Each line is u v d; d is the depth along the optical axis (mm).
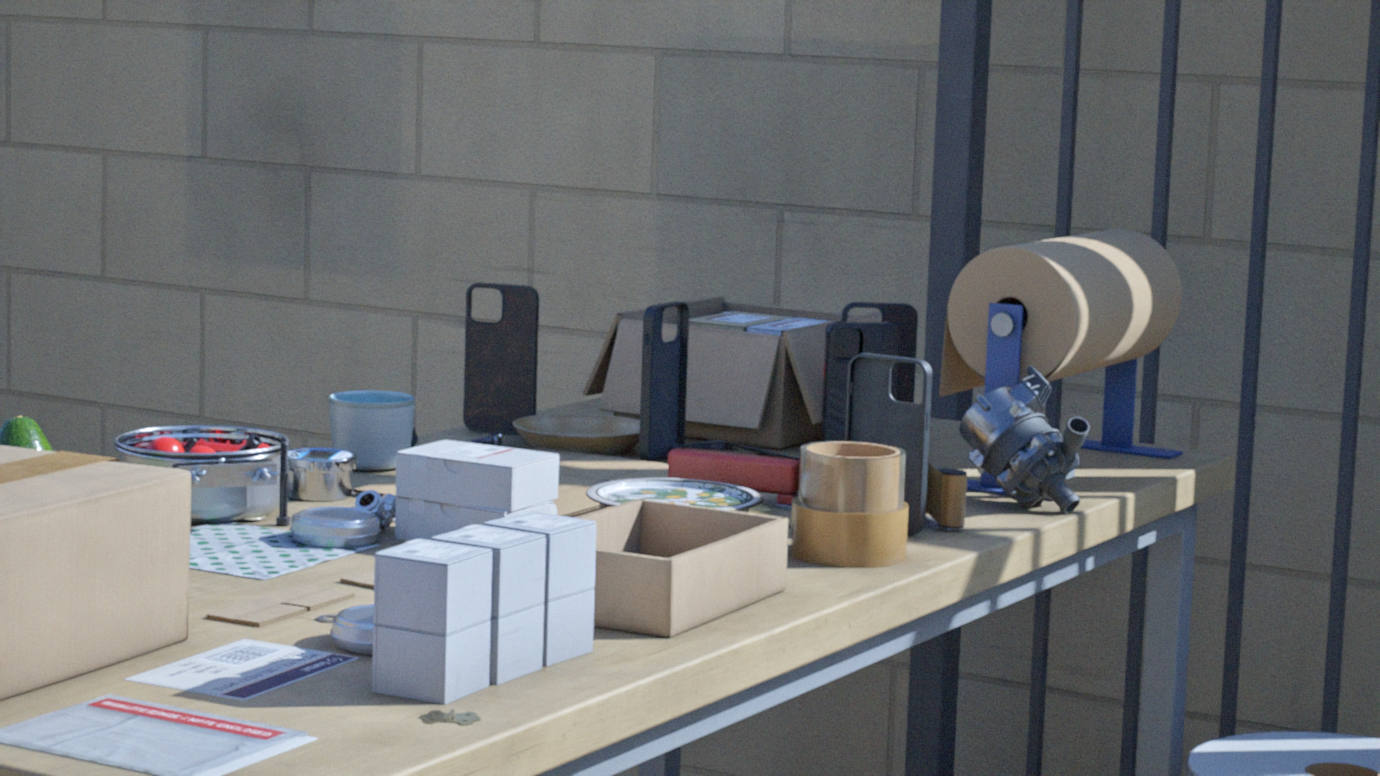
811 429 3082
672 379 2959
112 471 2060
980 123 3500
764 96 3759
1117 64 3501
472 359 3068
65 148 4401
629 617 2162
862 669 3777
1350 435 3289
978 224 3526
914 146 3655
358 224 4127
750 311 3294
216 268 4273
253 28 4187
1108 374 3101
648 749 2100
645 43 3845
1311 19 3370
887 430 2588
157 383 4357
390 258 4104
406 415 2814
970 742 3707
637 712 2020
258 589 2272
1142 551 3438
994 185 3603
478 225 4018
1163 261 3014
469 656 1960
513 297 3045
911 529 2586
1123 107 3503
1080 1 3407
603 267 3918
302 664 2031
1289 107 3395
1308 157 3390
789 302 3774
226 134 4235
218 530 2495
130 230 4352
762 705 2253
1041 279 2794
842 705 3799
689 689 2084
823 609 2270
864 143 3691
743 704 2224
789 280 3770
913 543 2550
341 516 2461
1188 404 3501
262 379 4250
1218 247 3459
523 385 3055
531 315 3042
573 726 1946
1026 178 3579
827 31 3701
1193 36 3447
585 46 3894
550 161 3944
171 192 4302
